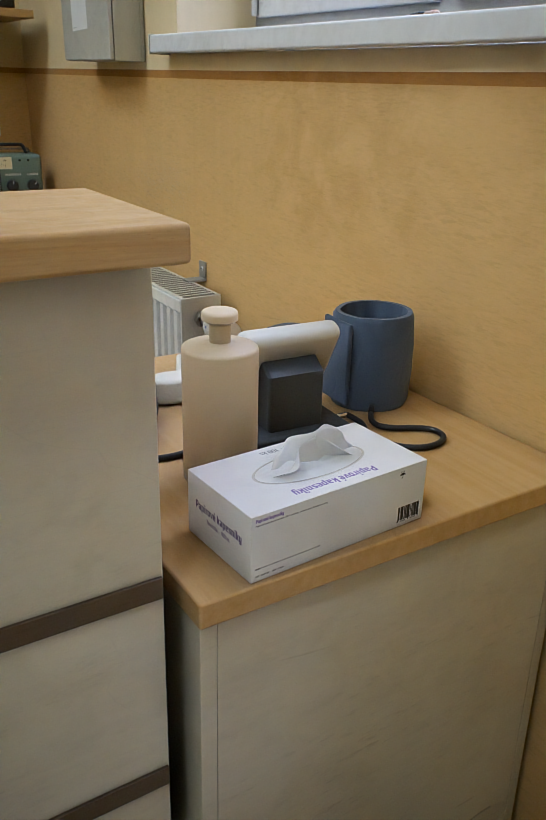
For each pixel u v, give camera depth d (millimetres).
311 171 1340
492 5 1196
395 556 818
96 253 496
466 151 1043
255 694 787
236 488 749
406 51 1102
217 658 742
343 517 771
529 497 913
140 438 638
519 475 944
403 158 1146
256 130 1460
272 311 1532
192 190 1719
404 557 842
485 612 963
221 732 779
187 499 870
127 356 607
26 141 2606
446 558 883
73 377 589
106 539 654
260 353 968
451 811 1081
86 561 650
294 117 1352
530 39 878
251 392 859
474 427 1073
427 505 870
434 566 876
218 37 1424
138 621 701
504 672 1035
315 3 1515
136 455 642
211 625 710
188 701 778
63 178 2420
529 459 985
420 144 1112
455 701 994
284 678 803
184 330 1615
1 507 593
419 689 941
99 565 659
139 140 1902
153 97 1795
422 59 1079
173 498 871
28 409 579
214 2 1666
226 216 1614
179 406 1117
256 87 1434
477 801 1112
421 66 1083
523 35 882
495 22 911
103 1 1716
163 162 1814
